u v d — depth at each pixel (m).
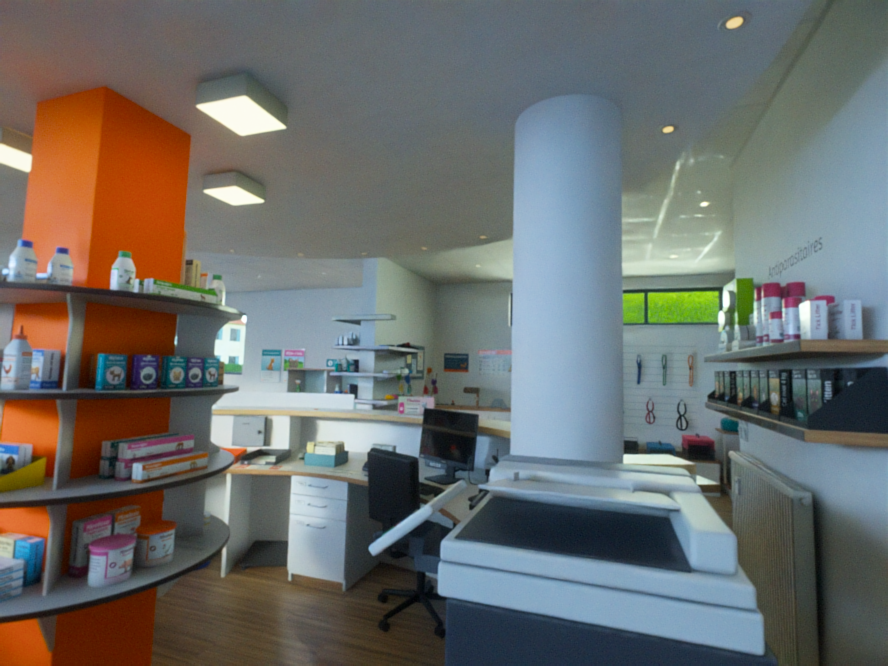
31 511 1.555
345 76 1.548
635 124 1.801
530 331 1.617
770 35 1.315
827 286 1.788
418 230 3.252
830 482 1.771
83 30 1.363
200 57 1.470
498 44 1.378
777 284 1.892
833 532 1.749
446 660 0.964
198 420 1.910
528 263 1.648
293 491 3.200
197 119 1.845
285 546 3.519
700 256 5.495
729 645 0.812
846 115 1.642
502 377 7.244
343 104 1.714
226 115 1.646
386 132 1.910
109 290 1.405
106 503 1.630
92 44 1.422
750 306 2.585
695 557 0.867
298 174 2.351
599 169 1.604
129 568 1.481
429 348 7.425
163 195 1.845
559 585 0.909
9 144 1.940
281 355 8.555
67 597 1.355
